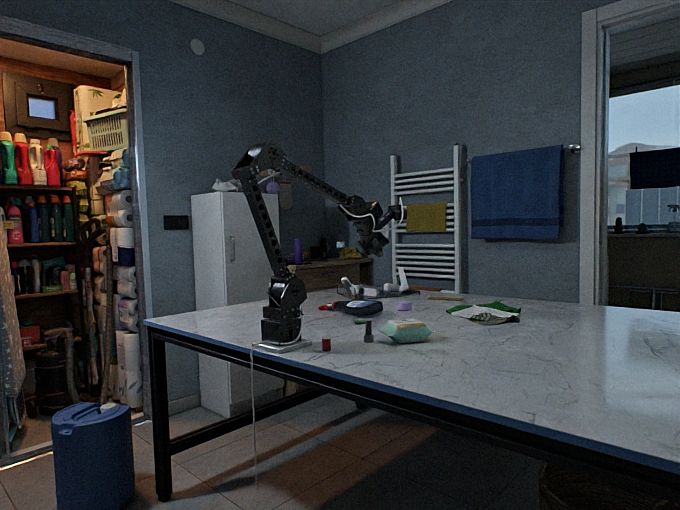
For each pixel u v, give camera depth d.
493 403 0.877
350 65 3.327
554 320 1.606
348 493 1.871
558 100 2.369
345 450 2.233
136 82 2.529
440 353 1.230
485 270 2.709
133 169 2.593
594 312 1.729
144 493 1.910
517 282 2.580
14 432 2.461
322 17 3.096
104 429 1.733
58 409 2.716
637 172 3.970
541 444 0.797
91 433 1.708
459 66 2.737
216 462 2.150
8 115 3.012
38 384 2.693
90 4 2.354
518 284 2.577
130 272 2.722
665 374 1.015
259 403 2.831
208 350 1.516
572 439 0.742
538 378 1.011
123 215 2.684
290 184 3.271
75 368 2.799
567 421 0.789
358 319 1.715
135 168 2.592
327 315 1.810
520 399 0.893
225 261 2.565
